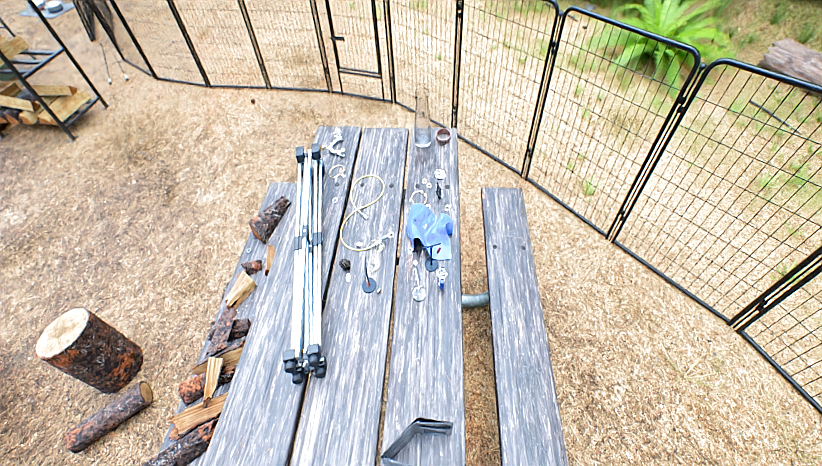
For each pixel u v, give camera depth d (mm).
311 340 1004
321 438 888
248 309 1474
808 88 1228
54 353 1491
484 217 1698
